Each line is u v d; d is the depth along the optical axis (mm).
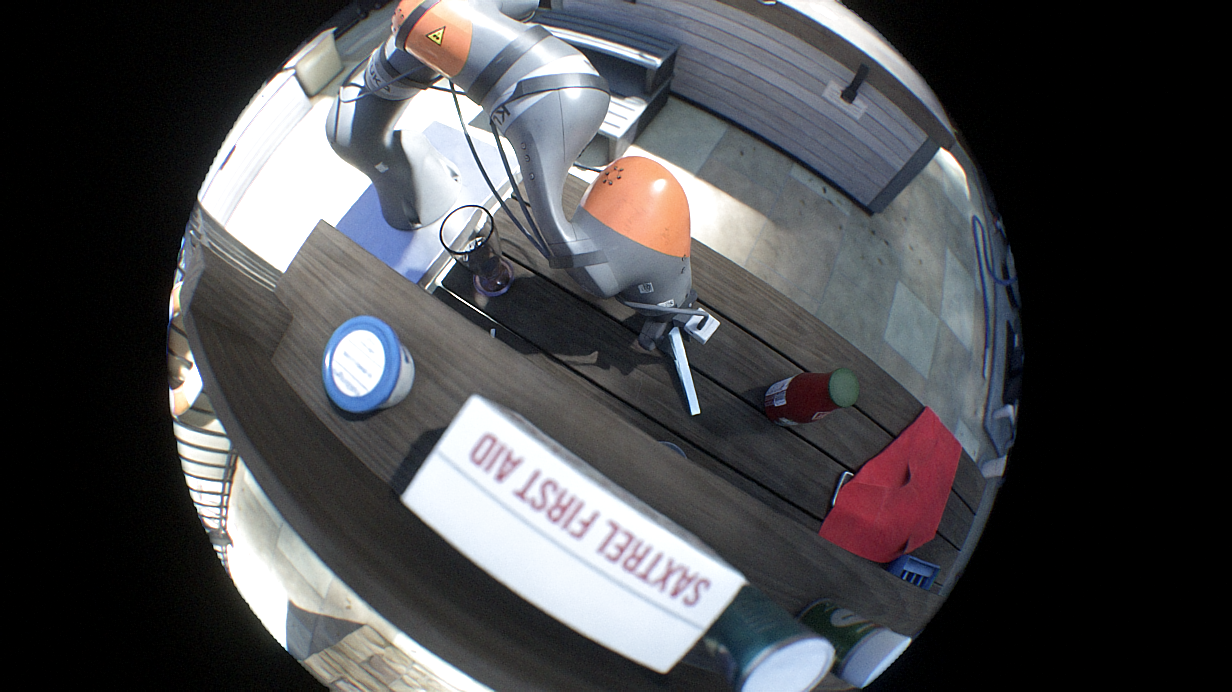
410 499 187
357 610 1352
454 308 716
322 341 329
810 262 1711
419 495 188
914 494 629
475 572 224
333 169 1857
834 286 1687
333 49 1793
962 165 2018
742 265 1702
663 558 182
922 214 1813
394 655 1238
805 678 129
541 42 339
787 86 1409
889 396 678
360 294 339
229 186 1631
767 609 184
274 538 1404
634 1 1354
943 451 646
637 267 438
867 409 674
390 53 411
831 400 477
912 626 251
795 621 163
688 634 172
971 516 598
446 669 1304
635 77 1679
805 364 693
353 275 344
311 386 320
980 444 1492
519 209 759
